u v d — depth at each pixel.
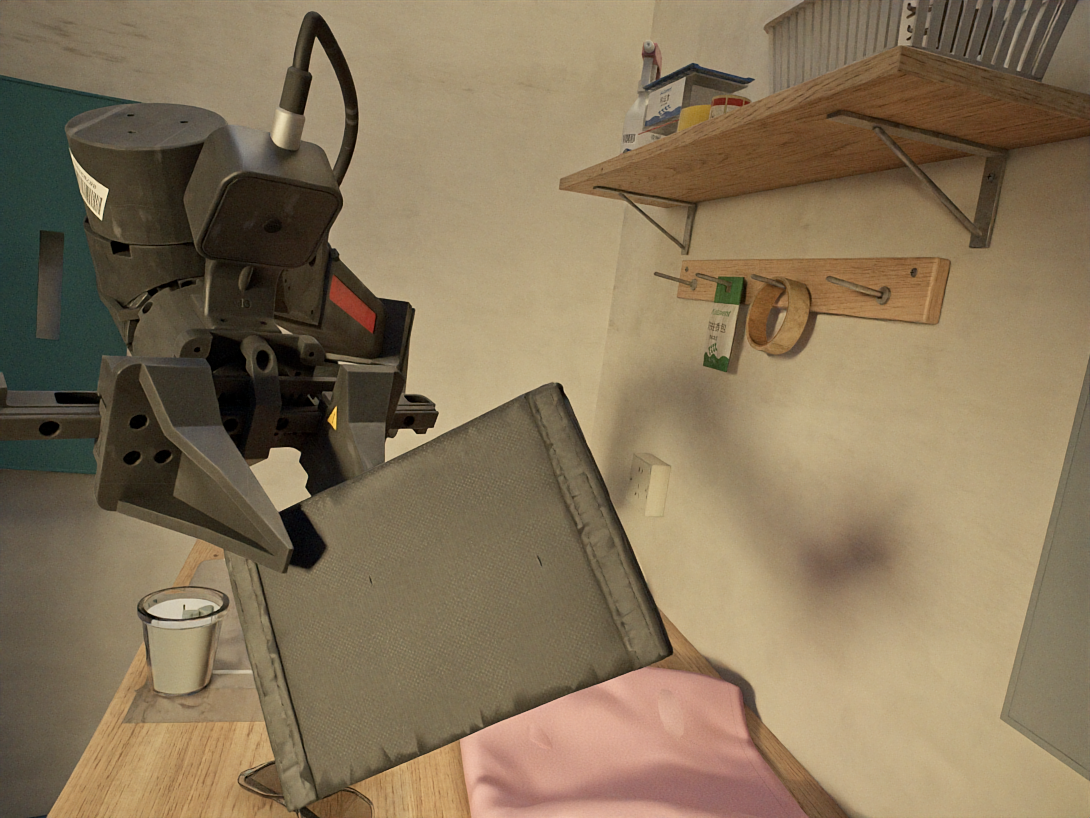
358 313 0.569
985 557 0.634
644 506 1.230
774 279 0.885
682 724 0.824
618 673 0.219
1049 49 0.563
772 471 0.949
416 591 0.240
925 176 0.636
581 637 0.224
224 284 0.306
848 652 0.786
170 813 0.637
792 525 0.899
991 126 0.584
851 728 0.770
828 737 0.803
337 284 0.512
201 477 0.271
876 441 0.775
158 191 0.307
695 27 1.295
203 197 0.279
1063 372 0.581
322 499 0.257
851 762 0.765
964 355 0.676
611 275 1.562
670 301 1.289
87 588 1.402
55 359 1.292
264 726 0.774
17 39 1.232
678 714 0.831
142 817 0.629
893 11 0.546
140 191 0.305
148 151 0.297
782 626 0.900
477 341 1.513
